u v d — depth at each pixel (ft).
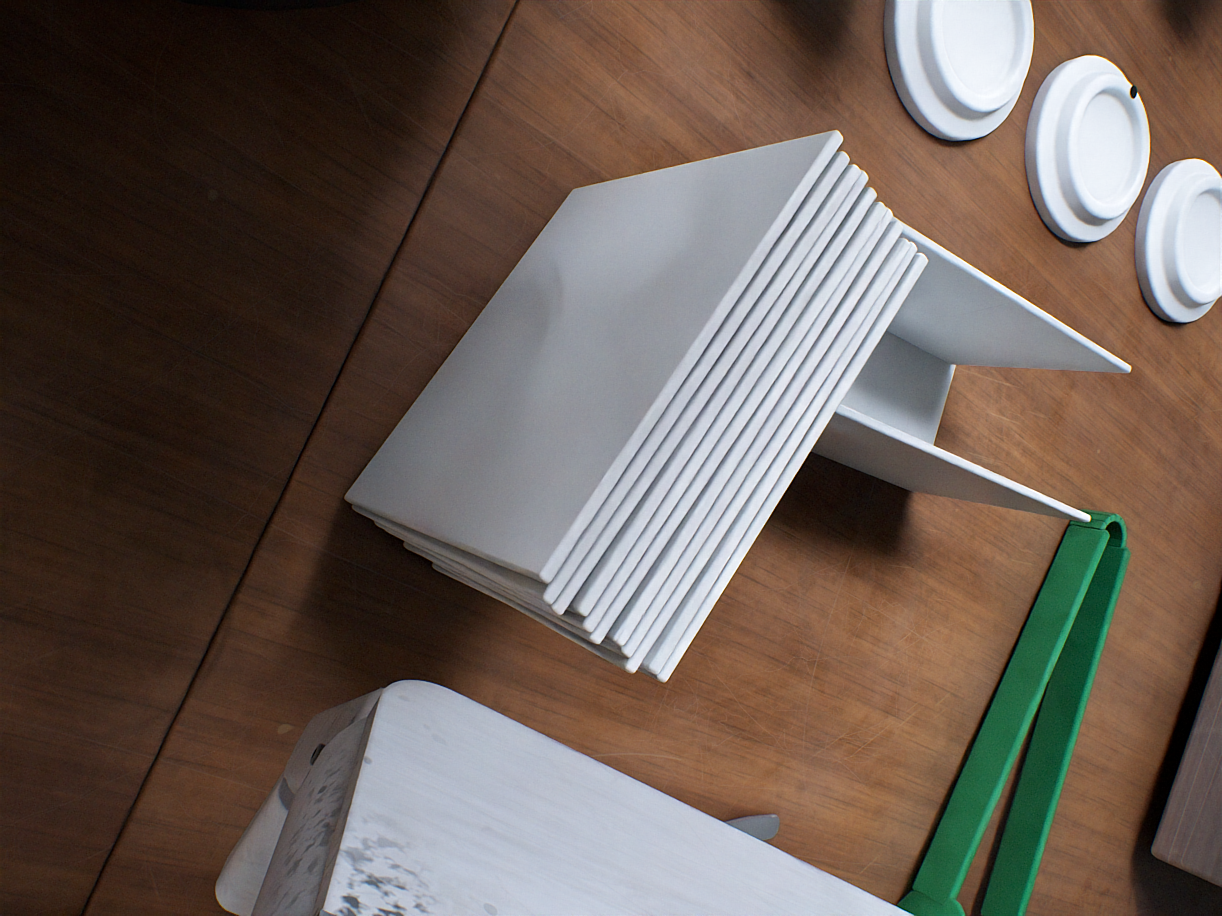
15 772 0.854
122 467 0.872
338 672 1.001
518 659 1.113
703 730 1.274
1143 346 1.719
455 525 0.779
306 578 0.972
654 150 1.132
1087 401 1.648
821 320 0.773
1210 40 1.721
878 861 1.494
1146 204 1.660
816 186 0.757
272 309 0.925
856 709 1.428
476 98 1.010
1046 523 1.626
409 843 0.247
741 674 1.299
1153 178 1.676
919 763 1.520
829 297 0.771
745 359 0.734
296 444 0.951
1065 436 1.626
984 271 1.468
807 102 1.246
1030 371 1.556
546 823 0.288
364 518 0.997
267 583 0.952
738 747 1.311
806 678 1.365
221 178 0.888
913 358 1.387
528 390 0.841
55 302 0.829
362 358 0.976
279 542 0.953
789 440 0.769
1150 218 1.648
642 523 0.698
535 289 0.971
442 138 0.994
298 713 0.983
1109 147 1.539
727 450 0.736
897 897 1.529
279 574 0.957
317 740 0.430
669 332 0.741
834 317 0.781
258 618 0.951
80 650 0.871
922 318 1.239
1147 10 1.611
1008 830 1.627
